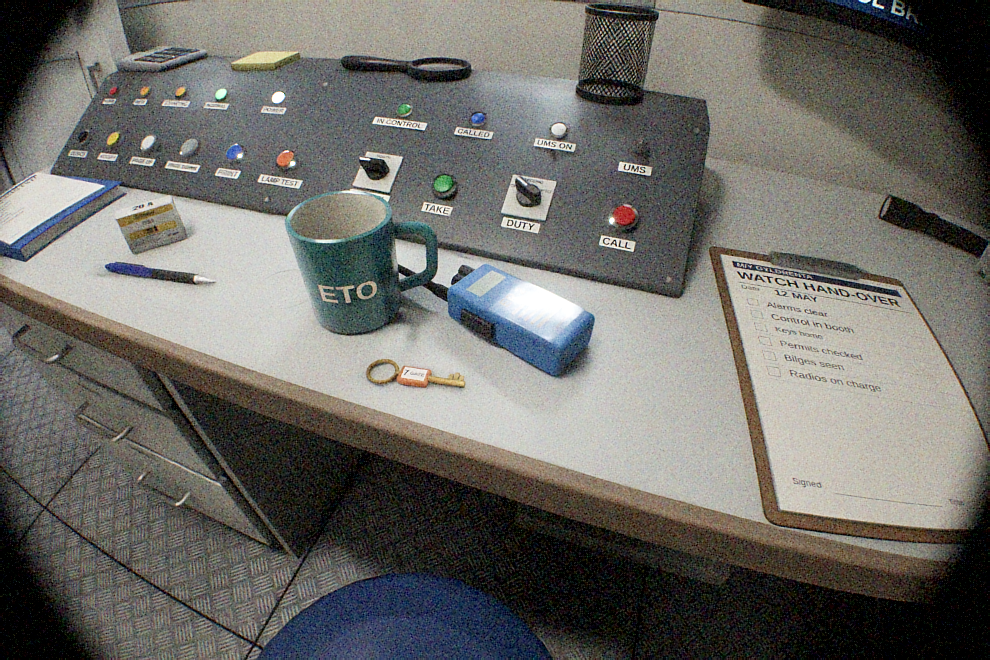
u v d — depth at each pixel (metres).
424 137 0.529
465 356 0.374
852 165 0.639
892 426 0.318
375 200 0.376
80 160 0.634
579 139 0.496
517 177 0.466
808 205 0.599
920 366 0.365
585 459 0.306
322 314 0.379
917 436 0.310
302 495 0.906
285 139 0.564
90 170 0.621
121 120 0.642
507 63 0.719
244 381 0.340
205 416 0.610
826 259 0.498
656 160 0.474
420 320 0.405
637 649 0.829
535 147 0.501
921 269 0.493
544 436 0.318
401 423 0.314
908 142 0.586
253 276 0.449
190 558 0.927
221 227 0.519
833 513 0.268
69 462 1.073
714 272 0.468
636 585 0.921
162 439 0.657
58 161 0.648
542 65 0.704
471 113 0.529
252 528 0.822
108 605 0.829
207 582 0.893
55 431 1.140
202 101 0.617
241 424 0.687
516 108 0.521
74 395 0.711
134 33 0.888
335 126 0.557
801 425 0.320
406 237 0.496
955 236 0.529
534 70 0.713
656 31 0.621
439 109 0.538
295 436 0.837
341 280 0.347
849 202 0.615
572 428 0.324
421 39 0.735
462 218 0.490
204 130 0.597
